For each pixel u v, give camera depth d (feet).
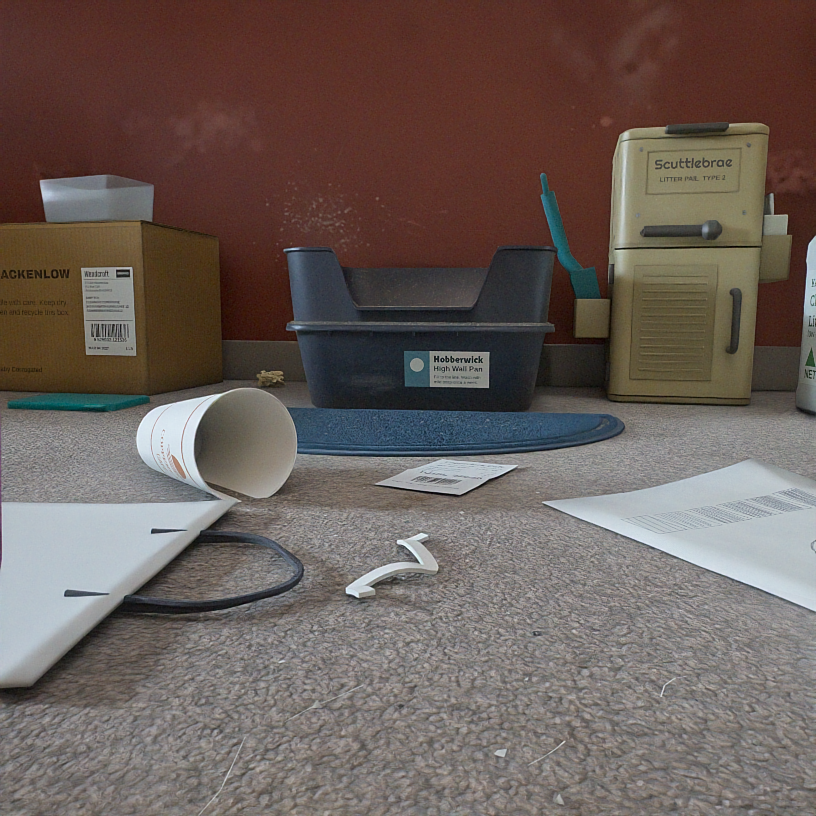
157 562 1.273
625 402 3.881
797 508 1.747
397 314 3.286
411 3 4.626
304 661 0.983
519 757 0.772
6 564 1.308
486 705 0.874
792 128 4.358
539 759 0.762
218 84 4.902
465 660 0.988
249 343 5.069
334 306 3.331
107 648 1.018
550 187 4.634
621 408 3.658
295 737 0.806
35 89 5.124
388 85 4.717
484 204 4.716
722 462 2.326
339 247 4.912
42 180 5.207
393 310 3.271
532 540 1.514
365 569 1.337
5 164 5.238
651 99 4.466
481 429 2.782
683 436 2.822
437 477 2.059
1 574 1.255
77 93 5.076
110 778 0.734
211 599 1.194
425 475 2.085
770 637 1.063
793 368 4.499
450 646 1.029
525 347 3.285
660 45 4.418
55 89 5.099
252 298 5.062
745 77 4.364
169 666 0.967
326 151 4.841
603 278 4.654
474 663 0.979
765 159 3.602
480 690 0.909
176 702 0.878
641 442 2.684
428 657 0.996
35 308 4.194
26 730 0.818
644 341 3.805
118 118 5.051
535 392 4.390
